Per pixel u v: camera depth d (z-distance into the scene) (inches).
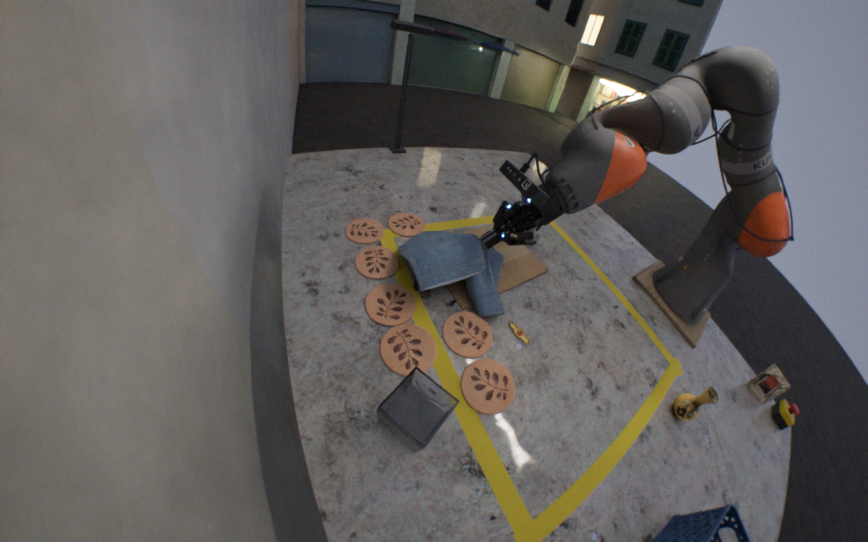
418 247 19.51
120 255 6.33
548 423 14.21
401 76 293.88
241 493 9.90
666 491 10.48
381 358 15.85
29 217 2.28
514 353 17.78
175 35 8.77
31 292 2.28
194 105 13.07
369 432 12.44
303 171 30.95
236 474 10.41
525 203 17.61
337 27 225.52
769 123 9.13
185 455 7.08
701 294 21.15
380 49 265.51
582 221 35.36
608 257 29.79
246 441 13.45
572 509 10.24
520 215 18.03
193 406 9.19
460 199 32.10
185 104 11.72
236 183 23.79
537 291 22.82
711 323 24.52
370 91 240.69
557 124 323.58
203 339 12.34
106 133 5.20
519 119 267.02
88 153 4.41
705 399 12.64
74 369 3.28
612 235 34.63
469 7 250.30
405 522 9.36
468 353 17.02
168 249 10.12
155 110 8.45
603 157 14.59
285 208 24.83
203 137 15.11
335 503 9.39
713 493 9.66
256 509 10.46
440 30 264.91
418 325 18.16
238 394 15.01
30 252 2.33
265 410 19.23
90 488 2.25
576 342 19.31
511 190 37.28
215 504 7.32
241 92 25.29
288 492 16.32
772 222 12.53
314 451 11.02
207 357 12.25
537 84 388.61
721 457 11.73
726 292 97.34
